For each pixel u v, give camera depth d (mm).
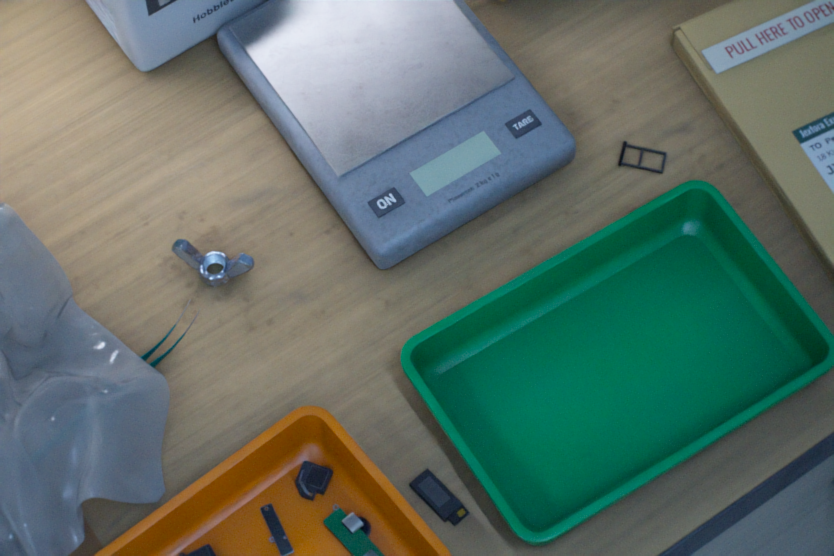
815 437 1117
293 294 1173
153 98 1240
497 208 1194
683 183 1162
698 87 1228
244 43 1224
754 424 1122
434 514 1106
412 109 1196
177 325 1166
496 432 1124
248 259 1158
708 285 1161
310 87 1207
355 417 1135
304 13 1232
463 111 1196
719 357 1139
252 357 1155
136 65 1237
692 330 1148
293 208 1199
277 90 1207
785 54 1217
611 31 1250
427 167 1179
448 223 1170
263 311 1168
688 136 1212
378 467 1120
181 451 1129
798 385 1099
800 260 1169
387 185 1176
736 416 1092
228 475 1095
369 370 1148
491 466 1114
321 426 1108
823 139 1188
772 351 1140
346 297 1170
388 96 1201
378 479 1084
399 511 1078
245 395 1144
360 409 1137
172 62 1252
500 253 1180
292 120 1200
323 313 1166
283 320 1165
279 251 1186
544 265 1140
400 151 1186
